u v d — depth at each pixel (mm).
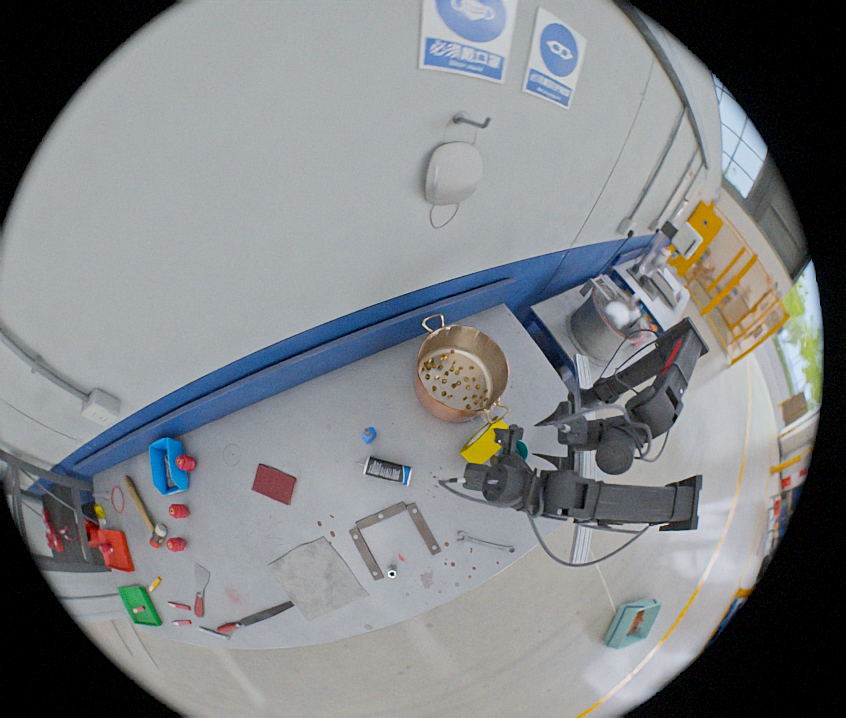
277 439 601
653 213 844
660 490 181
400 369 717
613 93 199
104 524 317
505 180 411
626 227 766
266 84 133
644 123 268
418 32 122
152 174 138
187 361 418
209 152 169
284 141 212
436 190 351
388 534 503
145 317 280
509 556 468
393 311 655
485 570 453
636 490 204
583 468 558
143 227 180
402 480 507
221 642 248
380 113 228
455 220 467
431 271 582
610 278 1273
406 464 590
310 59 126
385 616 388
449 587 433
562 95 227
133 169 113
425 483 568
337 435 618
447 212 440
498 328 803
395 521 519
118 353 278
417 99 222
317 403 657
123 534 332
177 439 562
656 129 281
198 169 178
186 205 204
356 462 552
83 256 124
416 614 393
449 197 367
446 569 459
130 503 412
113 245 159
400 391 685
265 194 262
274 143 208
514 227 560
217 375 509
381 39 125
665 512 159
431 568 460
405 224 427
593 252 925
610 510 211
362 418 644
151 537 360
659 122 247
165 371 396
